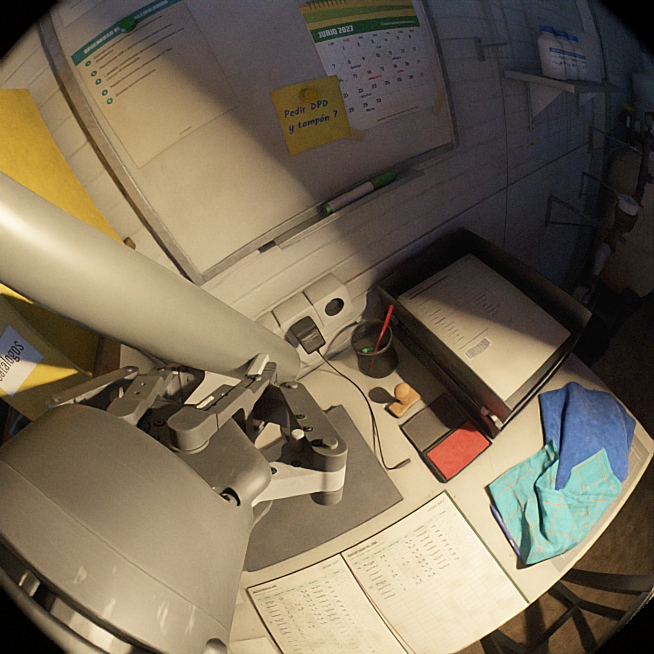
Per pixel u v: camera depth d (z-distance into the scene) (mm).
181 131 278
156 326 83
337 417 568
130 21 132
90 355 166
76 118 194
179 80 233
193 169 317
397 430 539
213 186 345
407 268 595
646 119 367
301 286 533
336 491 92
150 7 137
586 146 712
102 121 214
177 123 269
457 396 521
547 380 483
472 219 641
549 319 460
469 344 492
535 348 440
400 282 610
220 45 224
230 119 298
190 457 79
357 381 633
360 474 484
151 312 79
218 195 356
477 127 476
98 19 107
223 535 52
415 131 422
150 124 251
